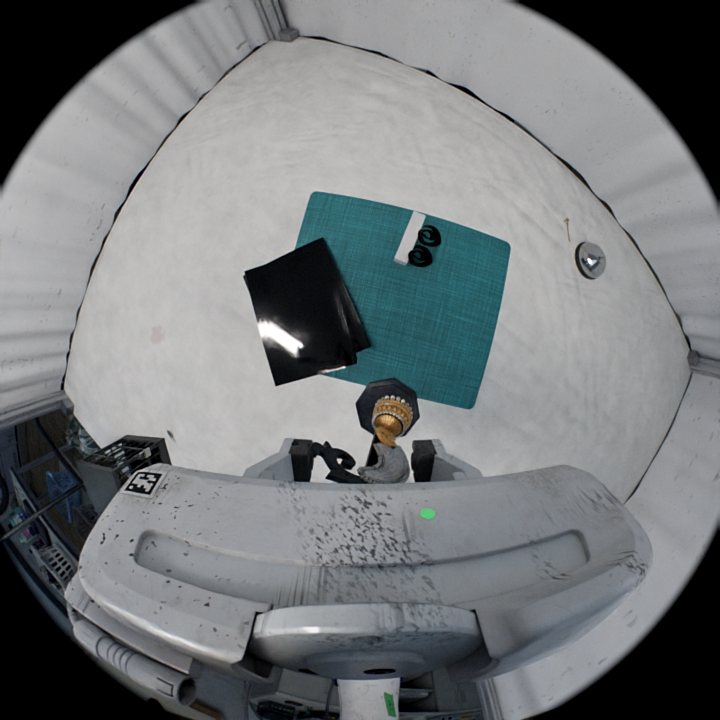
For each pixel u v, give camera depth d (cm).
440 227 47.0
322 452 13.7
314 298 47.5
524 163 43.6
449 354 50.3
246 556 6.6
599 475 53.2
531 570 5.7
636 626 21.5
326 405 52.8
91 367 54.5
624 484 53.5
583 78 18.3
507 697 32.8
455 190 45.8
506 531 7.2
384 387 24.5
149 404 54.8
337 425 53.3
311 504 8.9
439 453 13.3
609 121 22.7
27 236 24.8
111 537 5.6
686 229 25.0
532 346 49.5
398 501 9.0
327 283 47.3
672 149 14.7
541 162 43.1
